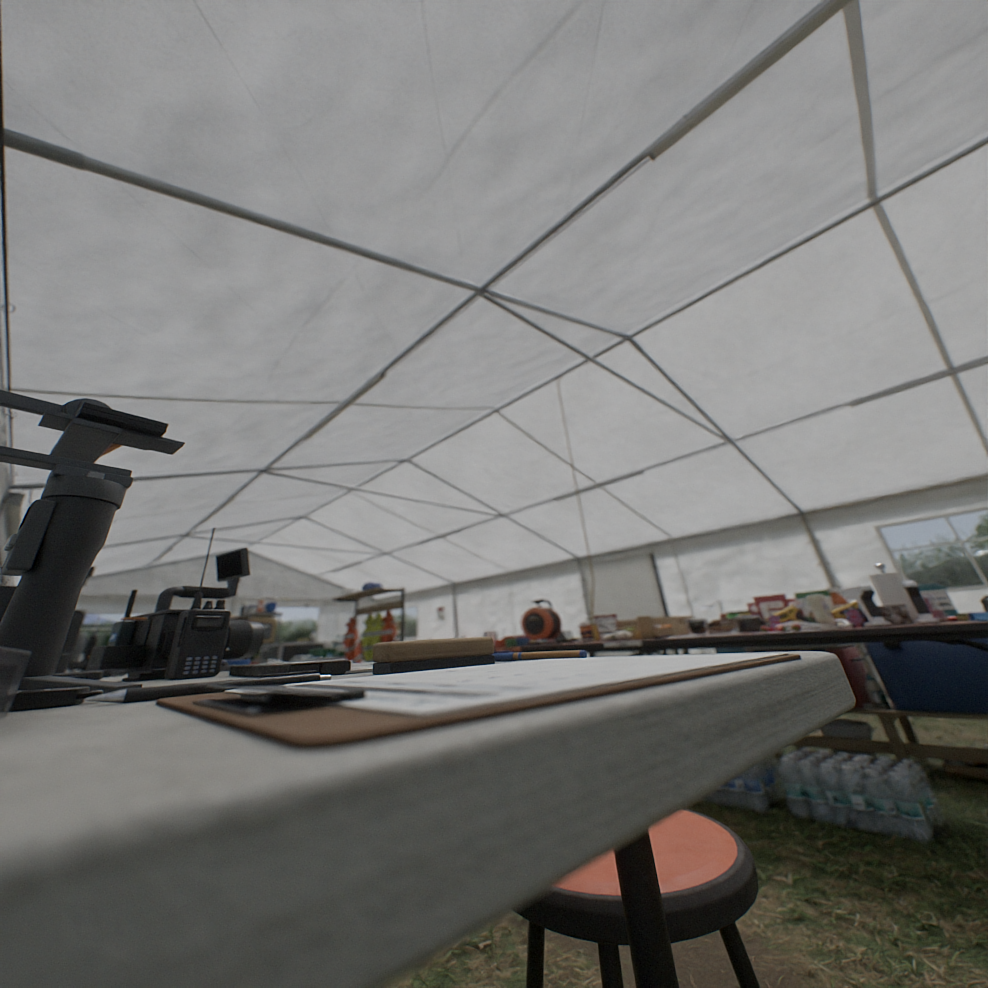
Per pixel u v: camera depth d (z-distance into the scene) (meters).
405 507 6.507
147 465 3.381
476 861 0.098
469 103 1.300
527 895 0.104
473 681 0.228
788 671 0.260
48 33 0.920
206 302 1.813
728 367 3.548
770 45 1.352
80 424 0.461
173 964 0.064
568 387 4.021
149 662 0.649
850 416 3.745
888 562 4.289
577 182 1.742
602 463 4.850
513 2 1.079
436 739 0.109
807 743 2.189
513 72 1.246
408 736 0.113
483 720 0.129
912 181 2.327
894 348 3.165
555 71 1.276
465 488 5.812
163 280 1.642
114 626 0.715
